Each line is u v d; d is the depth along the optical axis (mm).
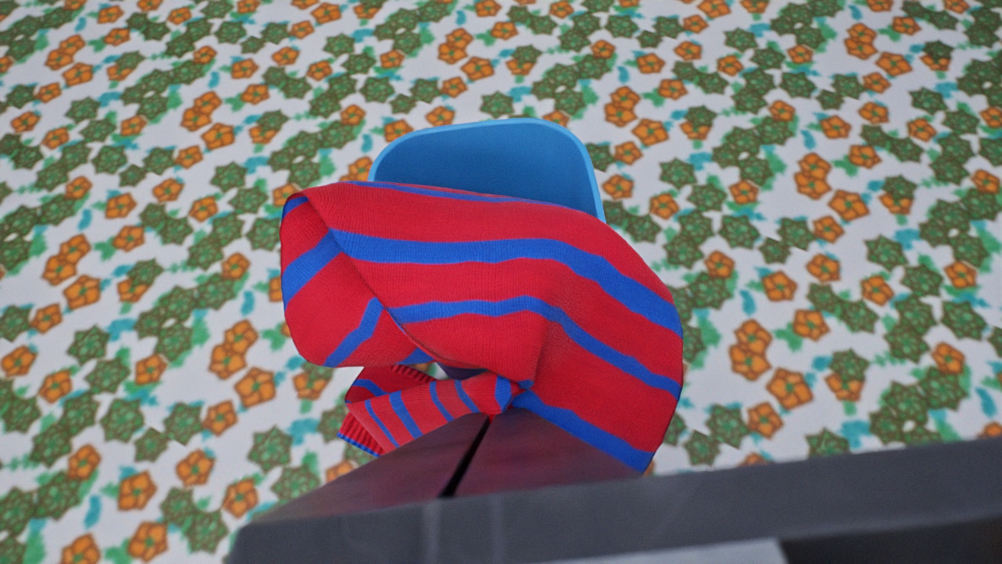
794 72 318
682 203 285
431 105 315
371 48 333
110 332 265
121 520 231
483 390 145
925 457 51
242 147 307
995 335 253
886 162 292
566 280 148
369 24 341
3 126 317
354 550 55
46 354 261
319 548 56
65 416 249
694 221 281
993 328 255
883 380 247
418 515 57
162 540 228
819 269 269
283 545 57
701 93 314
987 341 252
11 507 234
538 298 142
